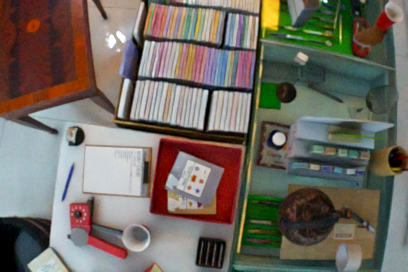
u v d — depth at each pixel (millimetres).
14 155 1868
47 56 1253
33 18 1283
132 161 1019
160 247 984
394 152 900
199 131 1063
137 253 980
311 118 885
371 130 905
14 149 1874
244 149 1032
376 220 964
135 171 1014
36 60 1251
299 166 918
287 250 951
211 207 990
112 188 1006
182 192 985
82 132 1030
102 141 1032
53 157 1869
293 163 981
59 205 999
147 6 1226
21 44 1263
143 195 1003
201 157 1024
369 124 840
